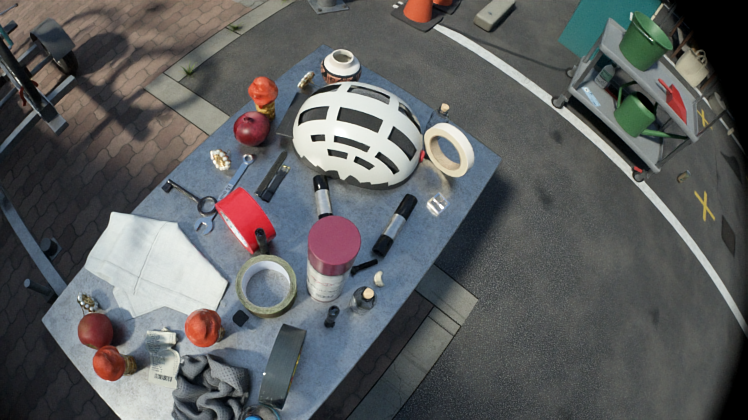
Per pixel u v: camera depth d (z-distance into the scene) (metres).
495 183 1.810
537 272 1.666
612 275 1.673
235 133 0.745
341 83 0.723
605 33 1.461
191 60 2.022
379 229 0.737
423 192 0.765
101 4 2.276
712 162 2.059
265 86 0.705
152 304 0.673
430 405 1.471
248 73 1.986
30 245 1.308
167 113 1.891
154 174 1.770
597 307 1.615
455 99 1.976
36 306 1.537
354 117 0.683
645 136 1.777
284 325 0.582
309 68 0.865
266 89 0.709
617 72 2.246
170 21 2.156
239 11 2.182
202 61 2.019
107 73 2.002
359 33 2.124
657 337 1.559
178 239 0.693
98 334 0.594
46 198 1.720
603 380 1.492
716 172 2.026
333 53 0.769
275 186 0.755
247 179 0.763
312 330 0.673
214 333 0.572
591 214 1.784
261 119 0.737
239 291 0.639
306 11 2.187
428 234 0.737
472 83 2.029
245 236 0.627
